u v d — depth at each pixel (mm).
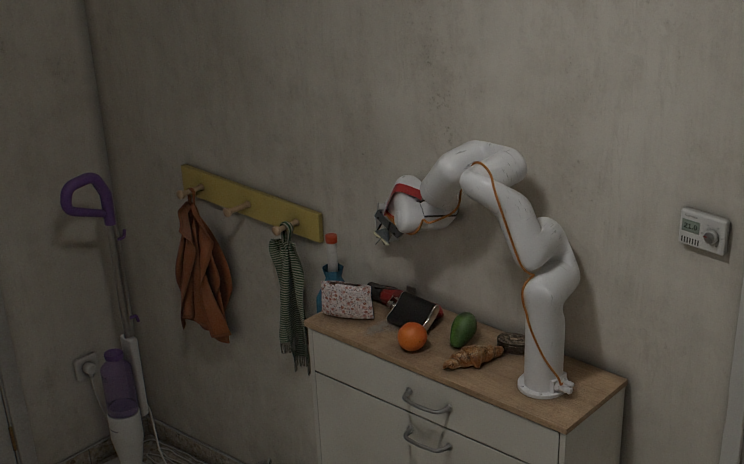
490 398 2802
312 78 3095
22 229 3500
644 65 2568
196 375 3907
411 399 2955
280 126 3229
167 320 3868
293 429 3748
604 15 2569
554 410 2776
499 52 2752
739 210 2590
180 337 3868
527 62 2723
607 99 2651
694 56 2497
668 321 2811
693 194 2634
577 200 2807
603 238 2812
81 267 3726
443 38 2820
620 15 2549
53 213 3577
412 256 3165
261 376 3724
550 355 2774
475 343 3015
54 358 3741
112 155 3670
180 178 3541
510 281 3020
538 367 2788
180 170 3526
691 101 2544
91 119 3594
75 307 3752
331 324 3037
